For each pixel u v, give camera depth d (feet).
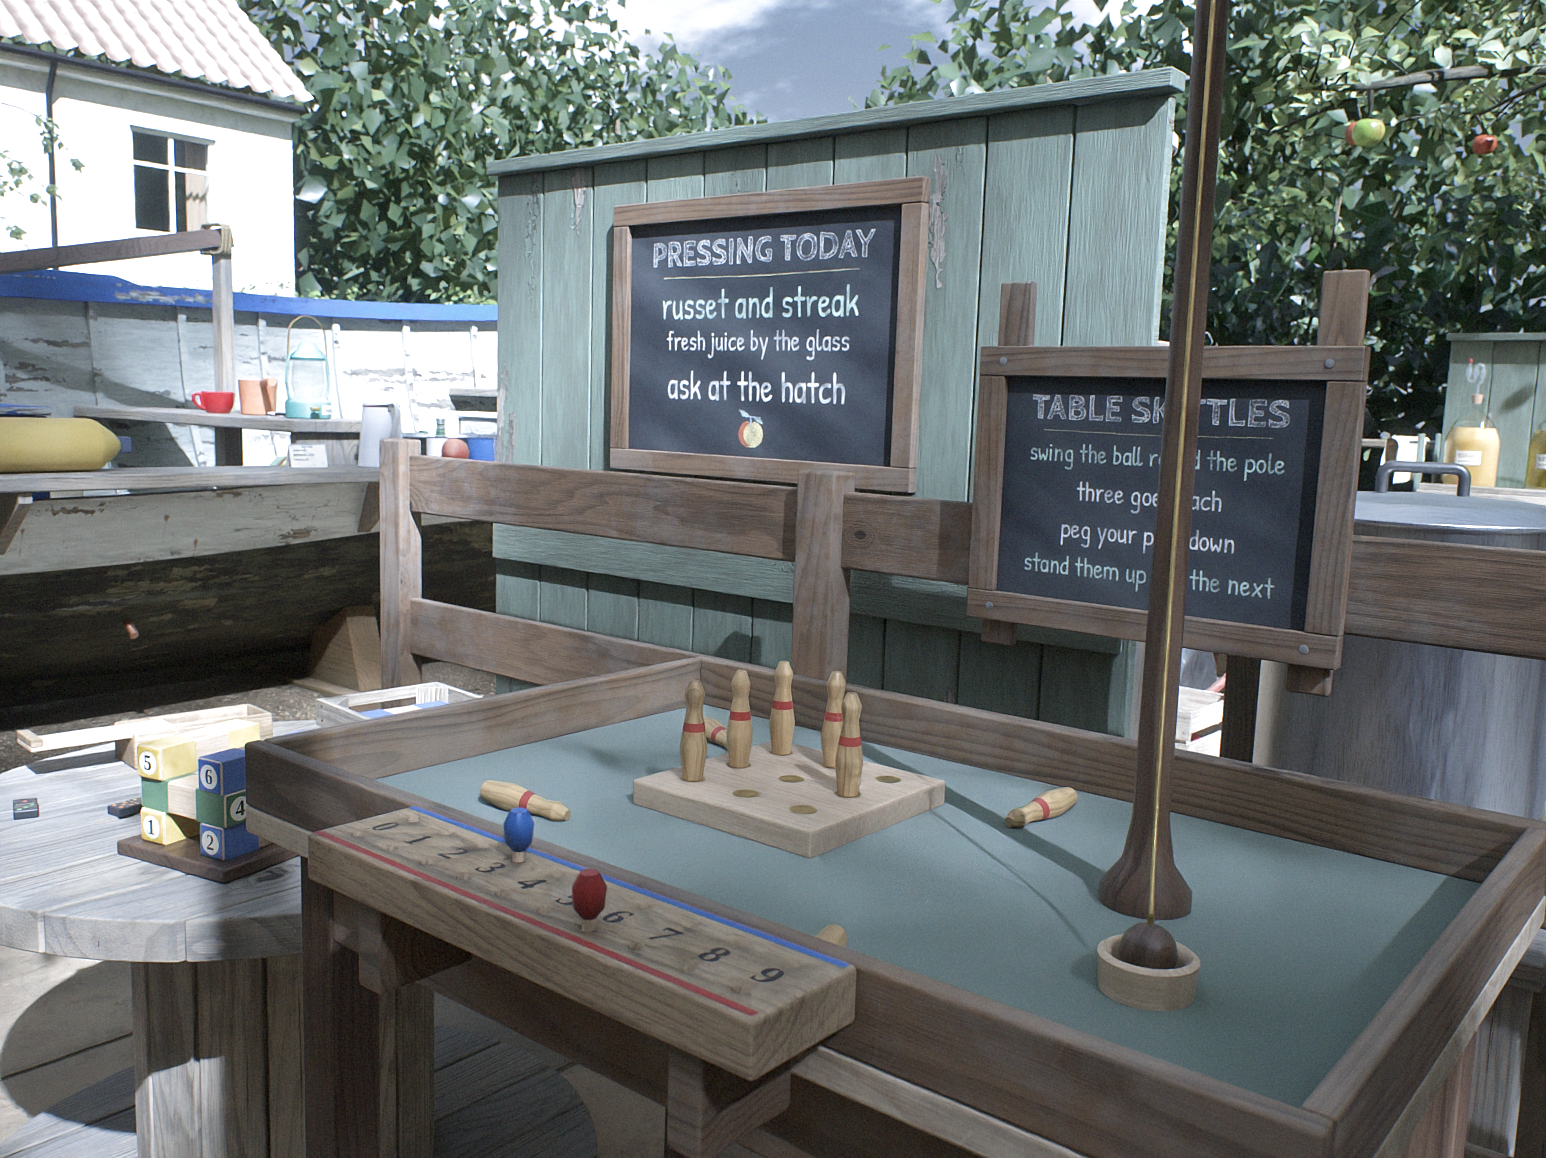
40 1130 5.828
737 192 6.090
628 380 6.594
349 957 3.315
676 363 6.386
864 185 5.567
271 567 11.719
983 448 4.711
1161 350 4.261
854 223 5.654
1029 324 4.621
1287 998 2.386
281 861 4.668
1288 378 4.014
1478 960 2.368
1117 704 5.101
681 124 85.564
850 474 5.277
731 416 6.191
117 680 12.619
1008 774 3.793
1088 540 4.515
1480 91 12.951
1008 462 4.685
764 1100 2.146
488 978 2.883
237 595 11.784
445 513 6.909
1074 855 3.118
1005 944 2.584
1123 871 2.792
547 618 7.200
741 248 6.065
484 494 6.690
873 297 5.624
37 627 10.622
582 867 2.481
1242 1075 2.101
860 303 5.670
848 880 2.903
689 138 6.170
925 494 5.578
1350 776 4.927
